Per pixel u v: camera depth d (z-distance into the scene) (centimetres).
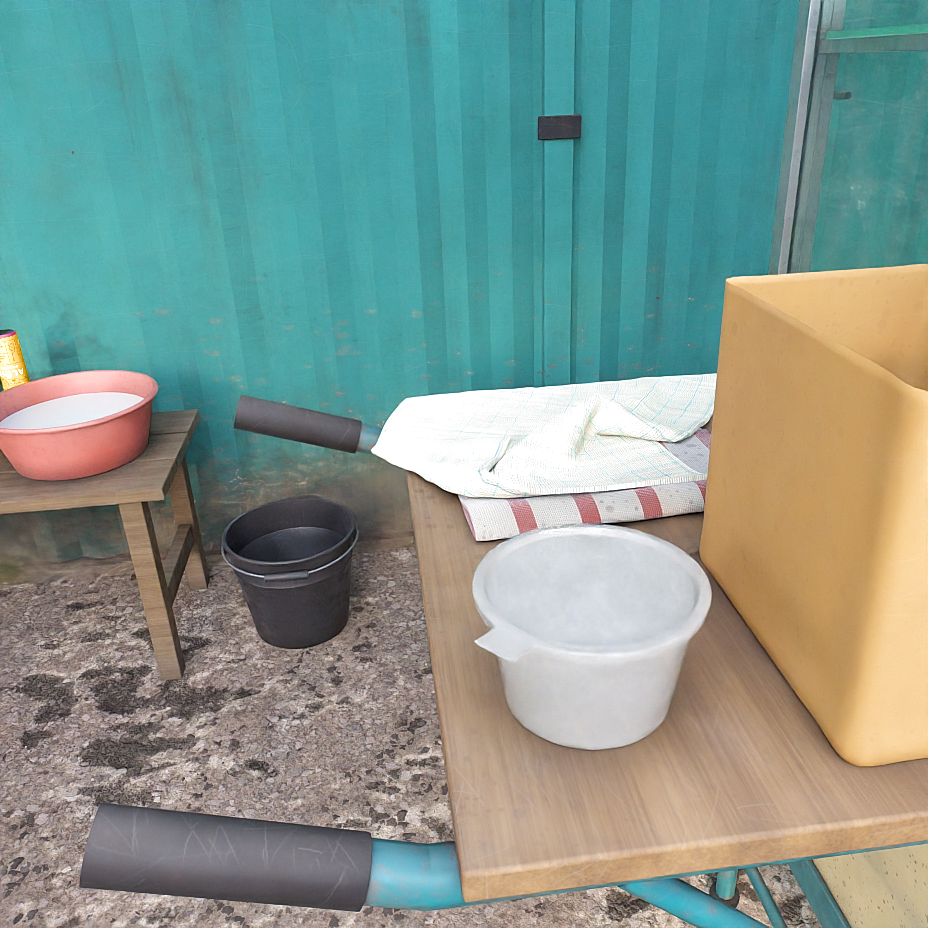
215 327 203.7
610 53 186.4
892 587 37.8
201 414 210.8
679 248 207.8
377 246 198.5
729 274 211.4
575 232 204.0
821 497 42.7
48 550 222.0
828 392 41.1
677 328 216.4
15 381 181.7
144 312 198.5
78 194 186.8
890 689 40.2
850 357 38.9
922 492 35.6
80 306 196.4
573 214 201.8
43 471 163.2
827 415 41.4
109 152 183.1
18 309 196.2
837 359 40.0
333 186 192.5
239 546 192.4
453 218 198.3
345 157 190.4
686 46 188.9
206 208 191.0
